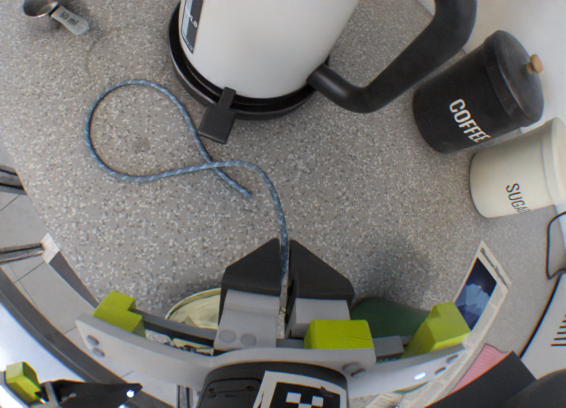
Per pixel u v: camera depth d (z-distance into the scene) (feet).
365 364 0.176
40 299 2.267
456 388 0.400
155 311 0.570
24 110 0.727
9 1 0.880
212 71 0.735
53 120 0.739
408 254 0.759
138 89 0.845
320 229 0.760
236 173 0.793
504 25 1.031
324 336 0.219
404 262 0.744
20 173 0.643
